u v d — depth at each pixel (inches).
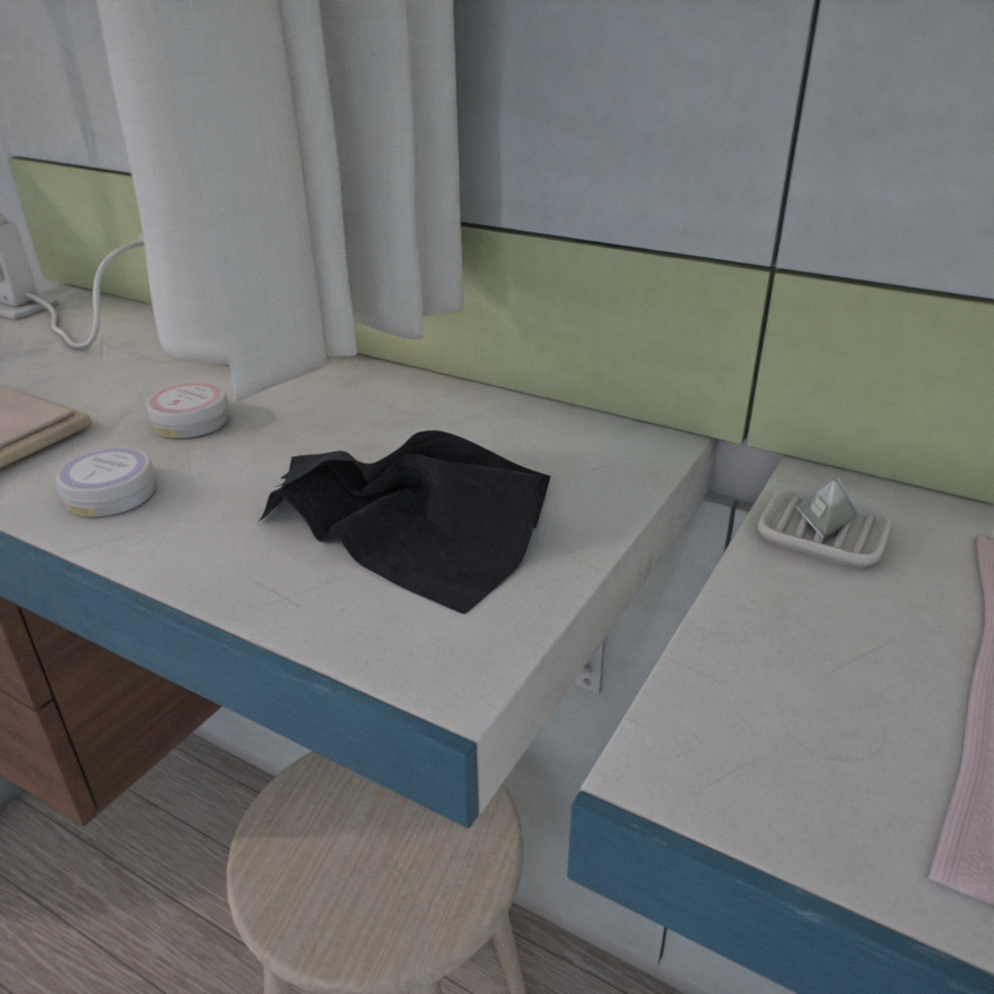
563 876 46.19
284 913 32.21
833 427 27.11
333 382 33.67
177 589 22.78
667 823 16.54
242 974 47.91
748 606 21.96
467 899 32.60
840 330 25.61
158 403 29.95
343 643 20.93
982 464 25.37
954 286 23.55
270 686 20.65
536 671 20.25
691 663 20.23
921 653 20.45
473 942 31.23
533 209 28.80
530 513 23.75
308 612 21.93
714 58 23.91
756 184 24.89
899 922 14.83
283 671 20.13
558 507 25.95
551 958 48.49
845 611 21.76
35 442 28.66
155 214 22.37
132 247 36.36
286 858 34.18
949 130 21.96
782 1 22.47
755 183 24.89
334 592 22.61
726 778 17.42
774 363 27.10
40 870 53.49
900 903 15.12
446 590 22.55
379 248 24.52
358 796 36.65
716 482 30.97
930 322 24.28
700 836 16.29
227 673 21.42
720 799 16.99
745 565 23.42
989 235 22.58
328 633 21.25
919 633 21.04
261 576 23.22
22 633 29.46
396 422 30.75
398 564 23.47
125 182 38.14
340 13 21.71
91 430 30.45
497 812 35.85
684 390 29.11
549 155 27.63
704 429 29.42
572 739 40.54
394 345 34.68
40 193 41.48
